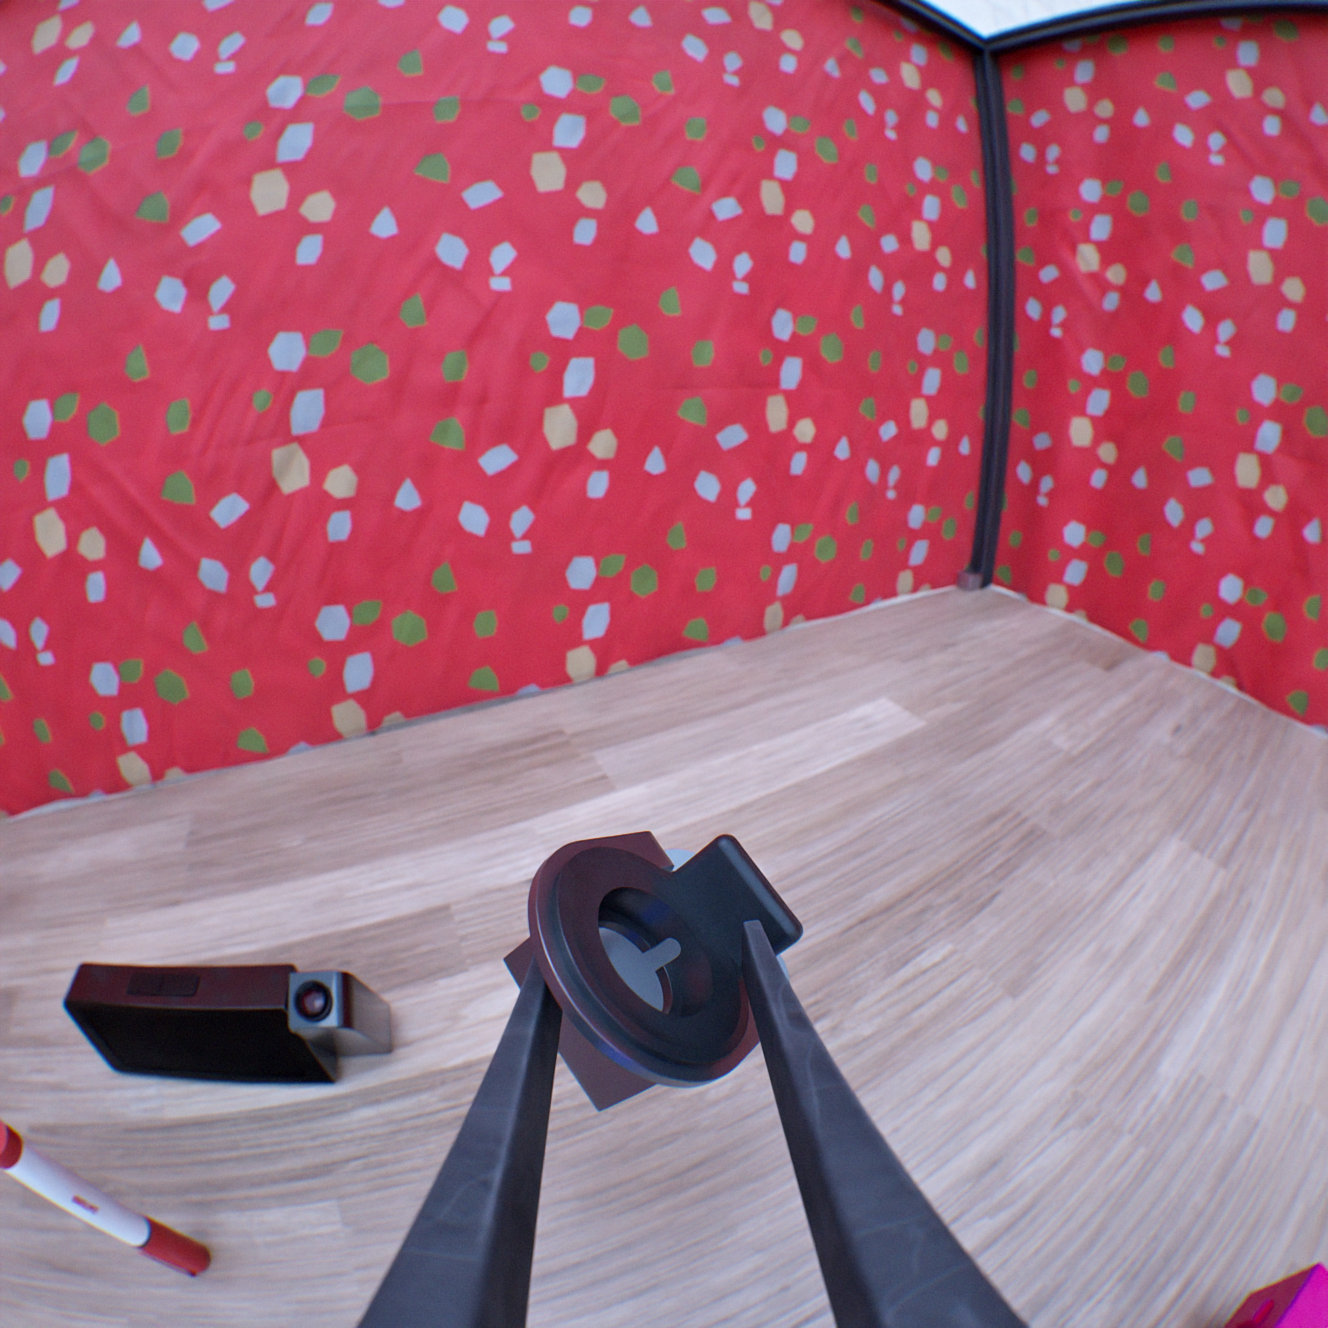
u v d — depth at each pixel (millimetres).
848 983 294
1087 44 407
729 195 504
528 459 527
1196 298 456
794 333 603
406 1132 210
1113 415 623
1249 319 408
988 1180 174
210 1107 194
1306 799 344
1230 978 228
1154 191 444
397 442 473
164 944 286
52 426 308
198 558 412
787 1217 176
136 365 330
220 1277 111
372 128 350
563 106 406
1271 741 431
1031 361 708
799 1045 71
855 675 627
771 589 707
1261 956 232
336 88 318
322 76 306
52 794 395
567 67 389
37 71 152
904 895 350
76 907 292
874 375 671
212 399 377
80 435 325
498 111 385
